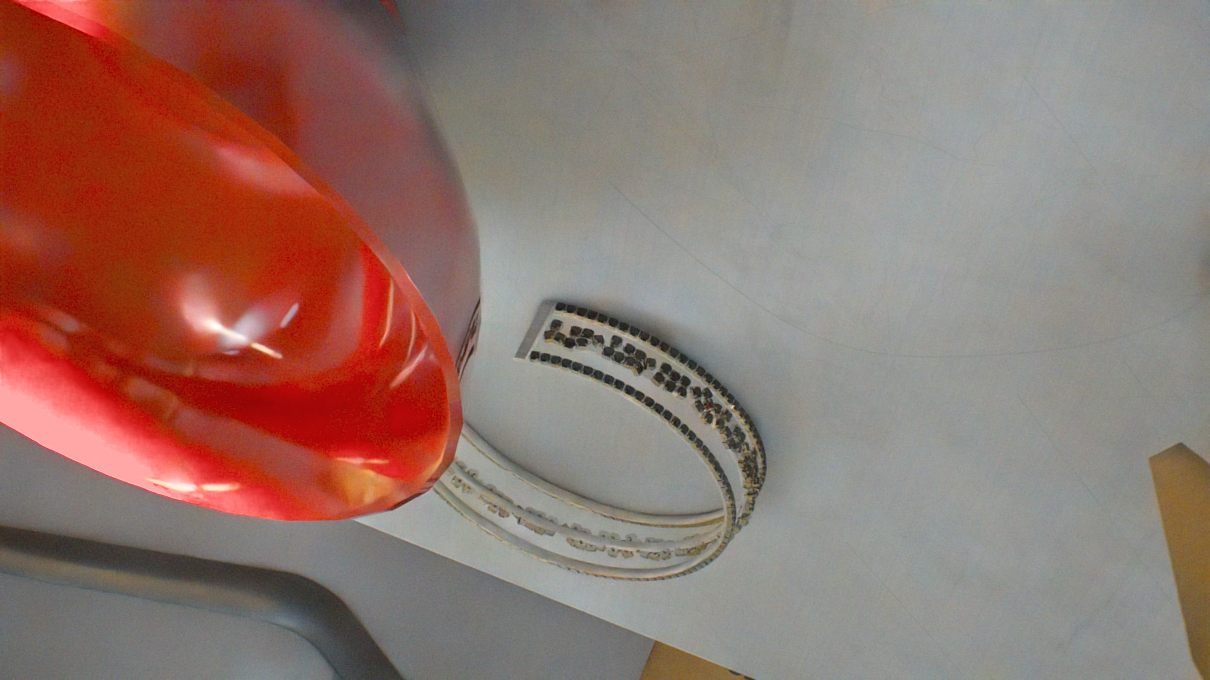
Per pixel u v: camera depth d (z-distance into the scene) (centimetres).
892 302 35.4
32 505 127.4
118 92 36.5
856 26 30.7
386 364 35.4
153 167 37.2
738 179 34.4
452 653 126.8
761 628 45.7
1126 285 32.9
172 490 36.7
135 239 37.4
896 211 33.6
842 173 33.3
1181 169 30.5
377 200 28.5
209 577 117.9
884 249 34.4
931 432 37.8
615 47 33.0
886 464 39.1
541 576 47.6
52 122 36.7
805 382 38.1
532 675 134.6
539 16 33.1
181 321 37.5
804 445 39.6
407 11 34.2
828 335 36.7
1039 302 34.0
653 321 38.3
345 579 117.7
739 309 37.1
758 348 37.8
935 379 36.6
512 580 48.3
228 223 37.2
